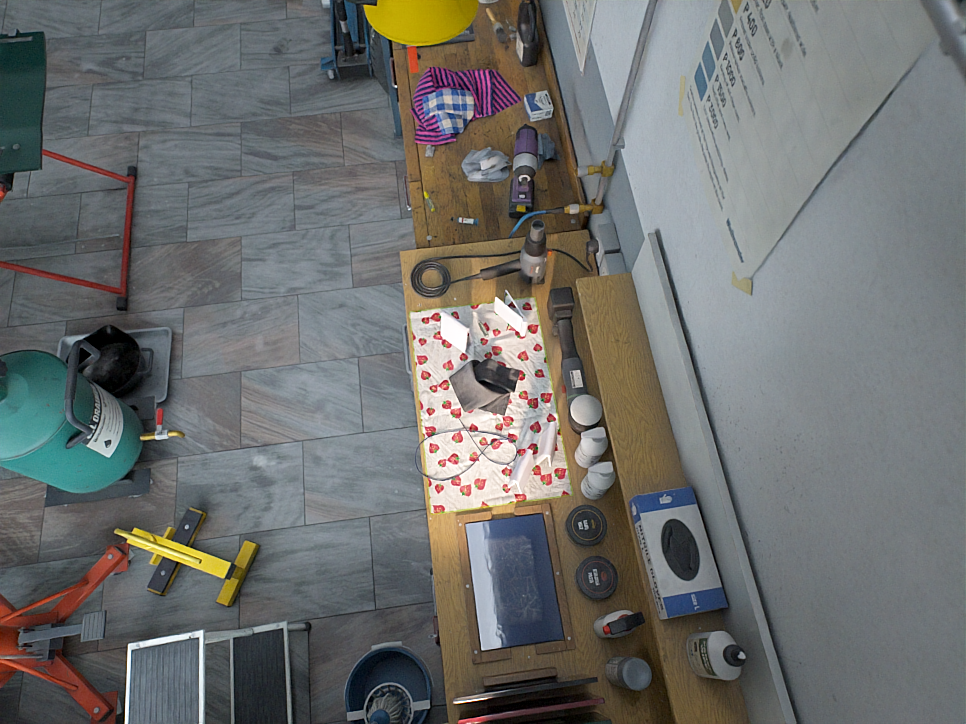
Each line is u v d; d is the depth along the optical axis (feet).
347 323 9.675
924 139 2.251
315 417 9.115
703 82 3.812
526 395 6.082
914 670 2.650
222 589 8.108
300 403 9.195
